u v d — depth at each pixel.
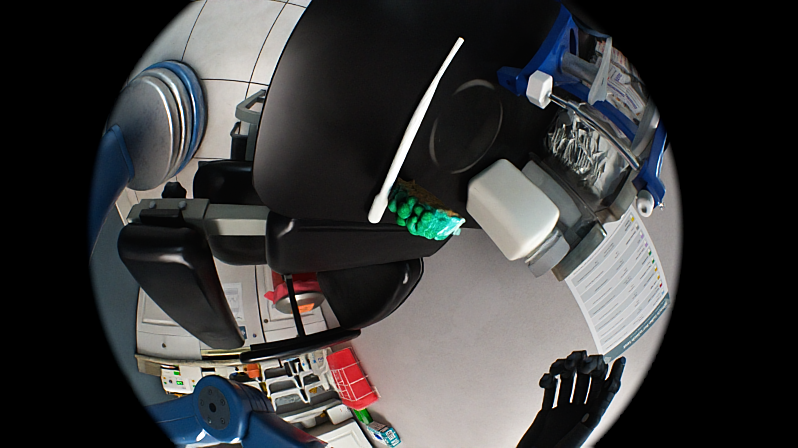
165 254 0.062
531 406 0.175
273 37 0.329
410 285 0.353
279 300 0.759
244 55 0.324
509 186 0.143
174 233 0.072
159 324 0.337
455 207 0.210
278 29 0.306
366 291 0.443
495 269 0.329
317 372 0.926
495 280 0.327
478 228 0.334
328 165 0.095
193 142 0.393
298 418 0.714
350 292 0.502
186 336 0.458
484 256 0.351
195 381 0.374
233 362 0.568
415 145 0.111
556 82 0.059
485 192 0.153
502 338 0.293
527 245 0.123
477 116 0.108
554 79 0.058
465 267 0.388
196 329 0.148
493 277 0.331
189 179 0.554
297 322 0.533
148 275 0.052
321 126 0.075
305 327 1.017
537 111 0.125
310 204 0.111
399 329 0.557
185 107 0.242
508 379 0.253
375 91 0.072
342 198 0.121
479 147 0.139
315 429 0.729
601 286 0.137
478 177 0.161
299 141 0.076
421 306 0.488
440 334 0.428
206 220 0.113
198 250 0.091
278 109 0.058
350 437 0.691
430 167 0.135
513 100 0.104
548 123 0.151
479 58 0.067
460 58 0.066
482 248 0.356
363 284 0.448
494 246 0.333
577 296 0.178
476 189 0.160
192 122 0.331
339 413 0.874
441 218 0.100
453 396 0.358
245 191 0.325
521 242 0.126
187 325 0.128
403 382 0.527
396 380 0.558
